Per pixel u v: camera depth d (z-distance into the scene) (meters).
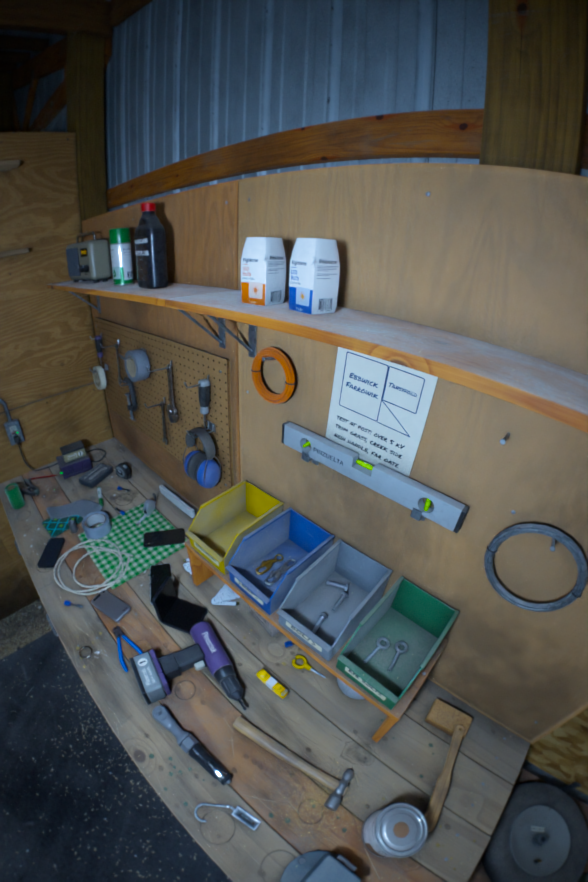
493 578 0.577
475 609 0.670
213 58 0.761
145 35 0.867
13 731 1.249
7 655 1.587
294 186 0.603
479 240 0.434
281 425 0.895
